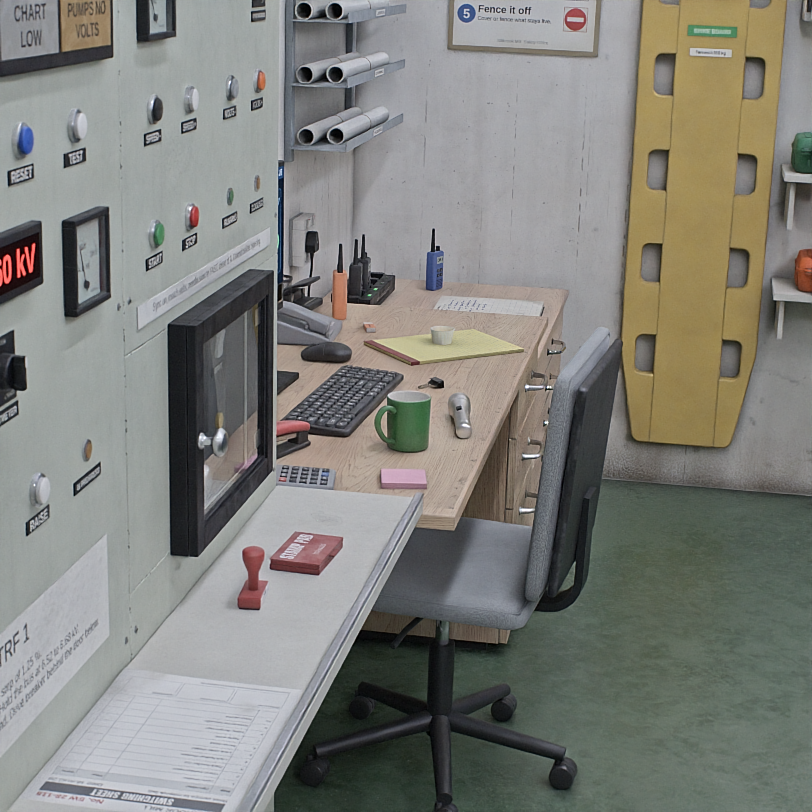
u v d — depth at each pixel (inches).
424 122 192.70
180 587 79.84
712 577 169.60
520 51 188.15
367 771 127.66
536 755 130.98
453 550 125.36
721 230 187.56
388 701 132.30
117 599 70.78
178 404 75.60
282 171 133.48
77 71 61.55
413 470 108.35
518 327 151.97
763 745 133.61
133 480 71.68
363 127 173.61
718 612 160.58
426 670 145.88
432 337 143.53
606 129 188.98
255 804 60.88
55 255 60.88
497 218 194.19
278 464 107.85
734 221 187.00
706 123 184.61
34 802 60.75
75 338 63.55
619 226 191.75
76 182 62.36
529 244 194.33
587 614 159.24
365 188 196.19
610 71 187.10
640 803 123.94
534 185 192.30
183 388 75.34
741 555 176.07
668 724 136.87
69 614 65.08
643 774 128.37
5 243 55.22
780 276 189.82
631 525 184.38
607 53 186.62
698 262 189.05
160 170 72.00
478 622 114.73
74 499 64.78
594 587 166.07
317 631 76.78
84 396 65.00
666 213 188.21
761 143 184.07
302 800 123.01
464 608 114.92
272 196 91.36
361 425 119.54
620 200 190.90
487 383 132.09
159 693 69.89
